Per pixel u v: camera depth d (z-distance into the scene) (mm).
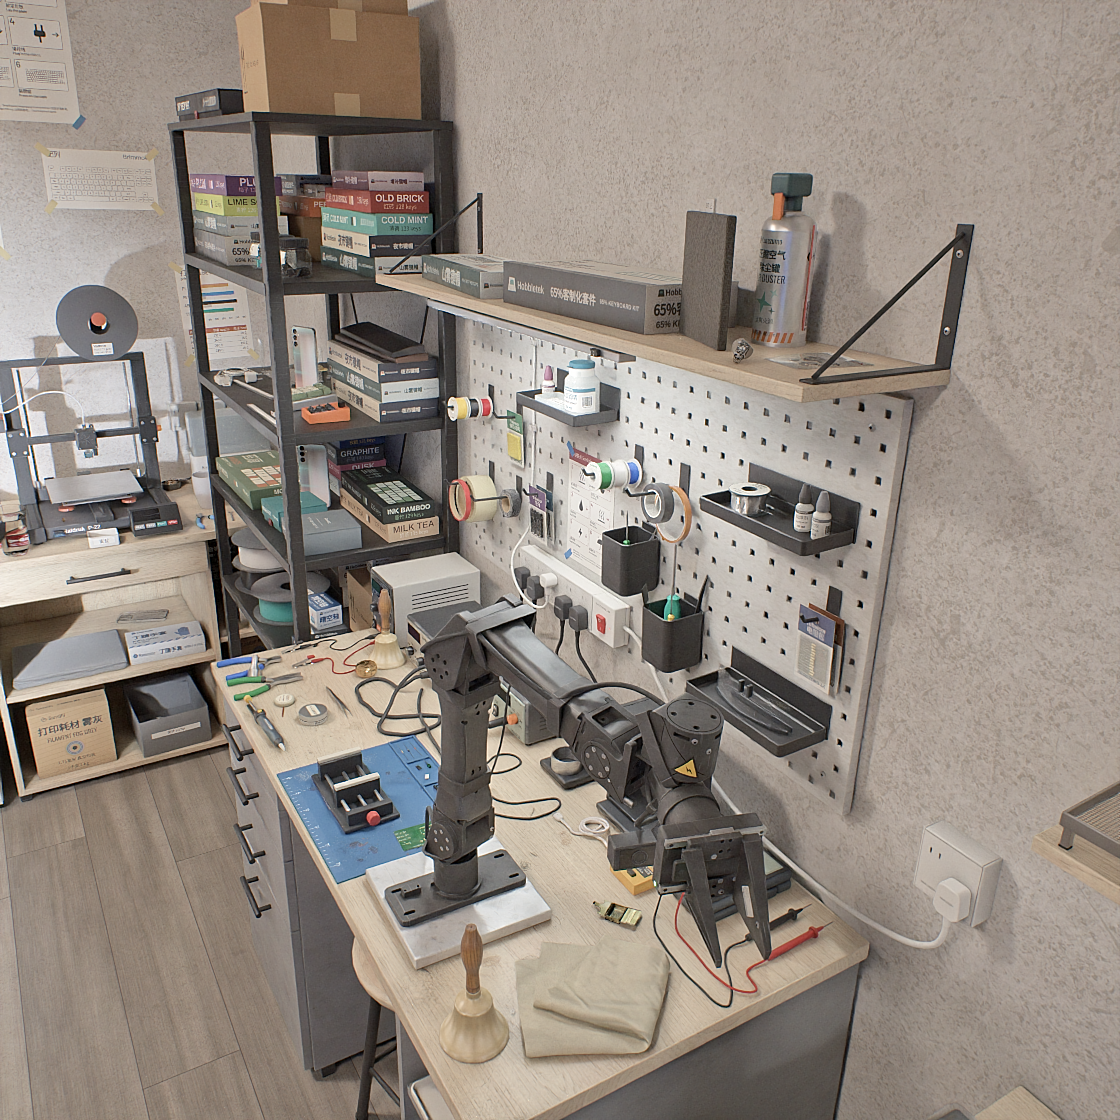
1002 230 982
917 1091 1297
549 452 1815
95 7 2701
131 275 2963
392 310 2414
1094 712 986
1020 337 985
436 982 1224
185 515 2887
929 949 1235
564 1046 1121
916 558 1147
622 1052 1125
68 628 3071
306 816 1526
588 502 1723
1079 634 985
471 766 1241
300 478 2413
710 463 1413
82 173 2811
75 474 3063
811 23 1145
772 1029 1269
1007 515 1033
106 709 2844
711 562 1451
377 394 2102
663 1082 1180
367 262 2008
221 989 2170
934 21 1008
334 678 1946
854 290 1158
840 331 1187
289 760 1674
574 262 1500
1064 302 940
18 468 2745
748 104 1254
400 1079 1371
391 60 1859
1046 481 988
